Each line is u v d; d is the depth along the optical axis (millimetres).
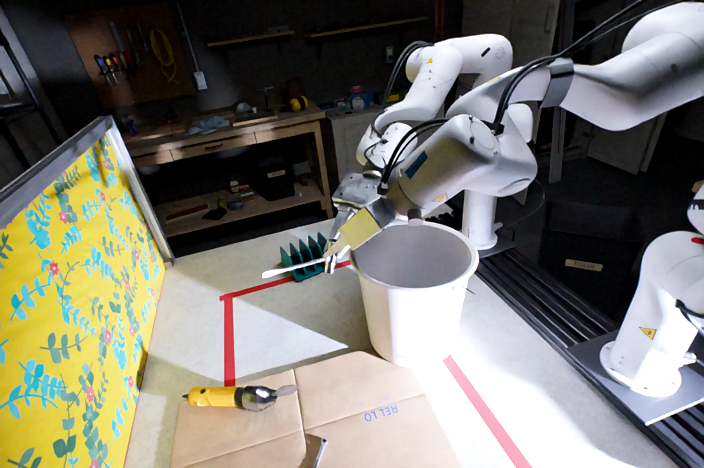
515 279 1001
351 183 750
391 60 2924
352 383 826
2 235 566
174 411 827
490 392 770
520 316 931
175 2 2385
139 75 2500
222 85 2700
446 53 807
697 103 3192
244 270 1268
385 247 930
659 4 2435
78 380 660
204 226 2546
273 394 776
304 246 1207
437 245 900
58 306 658
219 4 2458
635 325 656
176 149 2249
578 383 763
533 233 2425
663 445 631
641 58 392
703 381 687
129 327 920
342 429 738
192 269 1314
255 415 789
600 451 649
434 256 918
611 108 410
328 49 2791
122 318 895
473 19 2837
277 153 2874
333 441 720
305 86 2873
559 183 2972
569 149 3319
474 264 730
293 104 2388
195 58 2568
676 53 381
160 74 2554
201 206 2794
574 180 2983
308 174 2908
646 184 2783
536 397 749
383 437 714
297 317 1036
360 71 2940
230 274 1258
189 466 714
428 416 739
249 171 3072
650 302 621
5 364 508
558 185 2945
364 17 2756
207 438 758
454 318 783
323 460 692
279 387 762
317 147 2506
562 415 711
